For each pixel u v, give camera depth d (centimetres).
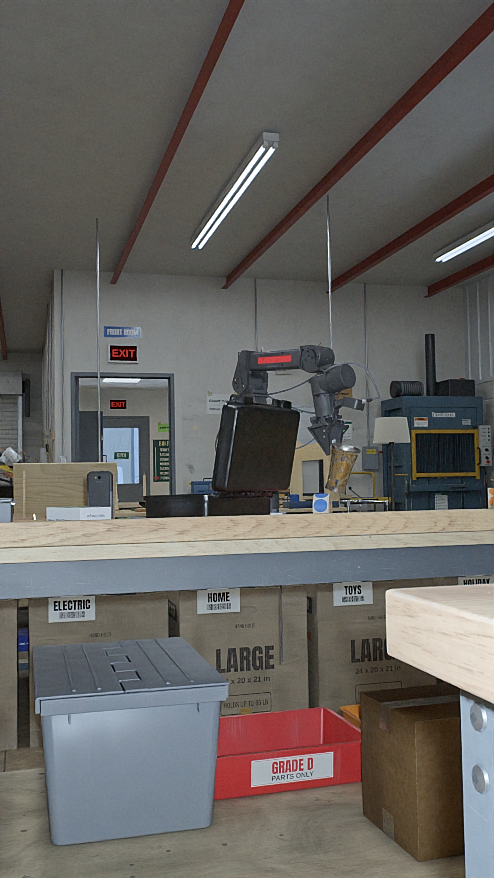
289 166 597.4
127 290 889.4
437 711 164.4
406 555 152.0
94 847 165.5
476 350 962.0
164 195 653.1
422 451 892.2
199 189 641.1
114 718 168.0
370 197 666.1
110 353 876.9
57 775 165.4
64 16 400.9
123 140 547.0
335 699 335.8
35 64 446.2
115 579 138.5
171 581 140.9
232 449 151.2
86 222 717.0
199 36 421.1
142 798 169.8
